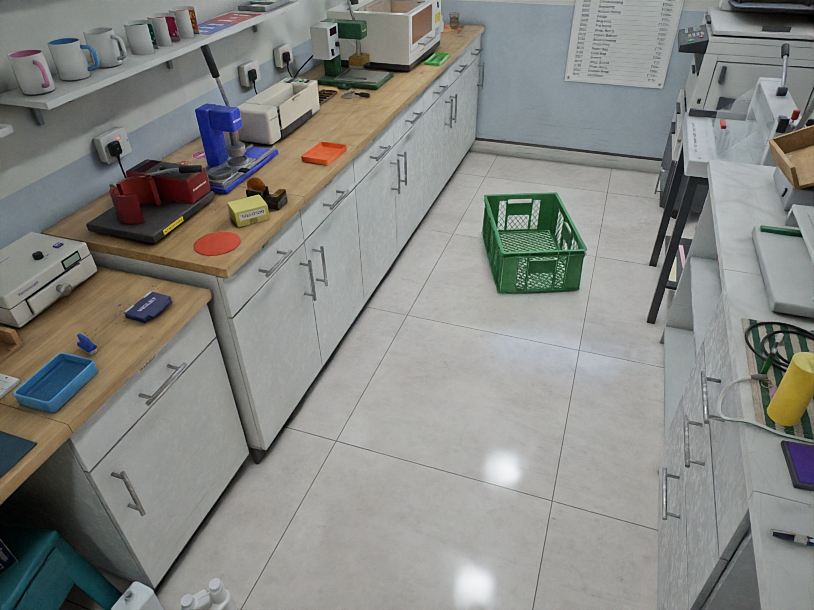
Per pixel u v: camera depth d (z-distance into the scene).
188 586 1.758
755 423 1.111
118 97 1.927
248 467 2.100
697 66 3.147
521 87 3.935
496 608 1.690
